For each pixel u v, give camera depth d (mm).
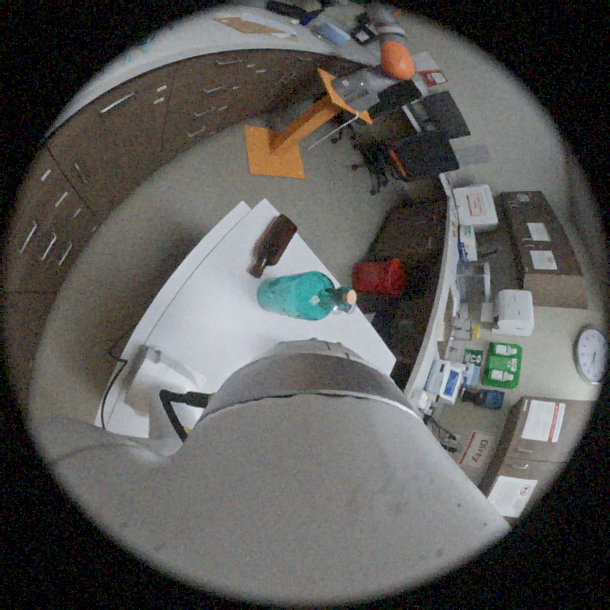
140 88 167
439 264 1299
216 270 387
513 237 1168
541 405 387
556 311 689
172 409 83
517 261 1115
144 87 175
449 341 1301
